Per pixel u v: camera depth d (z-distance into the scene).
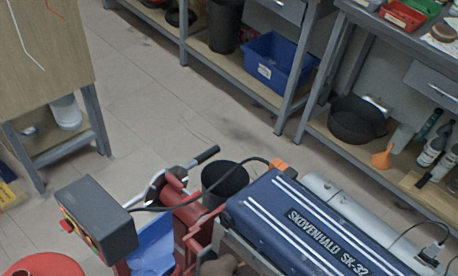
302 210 0.747
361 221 0.862
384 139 2.270
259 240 0.732
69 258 1.387
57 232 1.962
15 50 1.440
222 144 2.399
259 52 2.493
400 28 1.581
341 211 0.878
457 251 2.147
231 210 0.743
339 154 2.454
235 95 2.657
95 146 2.289
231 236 0.787
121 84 2.601
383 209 2.252
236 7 2.270
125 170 2.215
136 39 2.884
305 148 2.452
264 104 2.397
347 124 2.301
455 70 1.503
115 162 2.239
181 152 2.330
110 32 2.898
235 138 2.438
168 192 1.079
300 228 0.723
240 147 2.401
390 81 2.289
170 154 2.313
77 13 1.513
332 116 2.326
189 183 2.211
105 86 2.575
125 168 2.223
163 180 1.071
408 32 1.565
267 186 0.770
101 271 1.873
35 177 1.956
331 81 2.500
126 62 2.729
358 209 0.874
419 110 2.268
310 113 2.230
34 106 1.660
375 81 2.358
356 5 1.645
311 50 2.554
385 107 2.284
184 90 2.632
